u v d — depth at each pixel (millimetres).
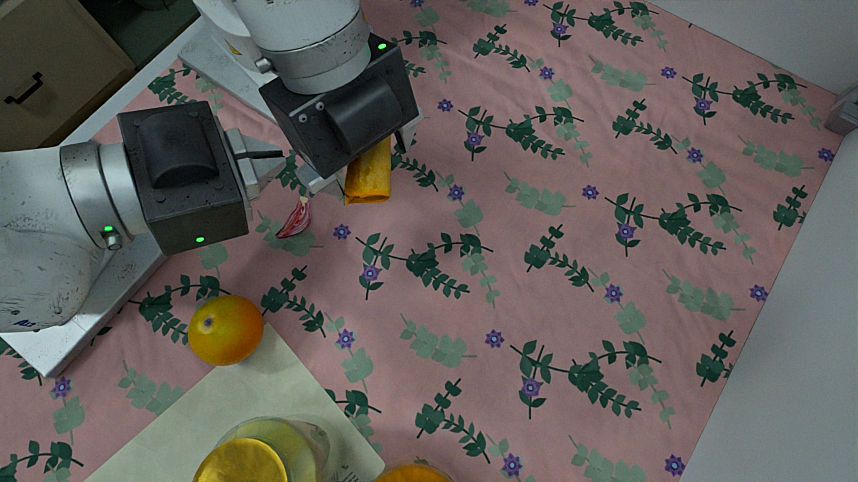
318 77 308
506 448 485
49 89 1305
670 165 593
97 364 516
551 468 479
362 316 532
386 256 555
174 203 317
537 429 491
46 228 287
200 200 323
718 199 577
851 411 336
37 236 279
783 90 629
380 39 347
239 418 496
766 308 522
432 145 605
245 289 543
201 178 330
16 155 298
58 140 1506
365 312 533
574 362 513
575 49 654
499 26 668
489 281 544
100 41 1352
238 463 328
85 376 512
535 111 621
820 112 617
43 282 269
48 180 293
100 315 516
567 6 679
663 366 511
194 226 335
